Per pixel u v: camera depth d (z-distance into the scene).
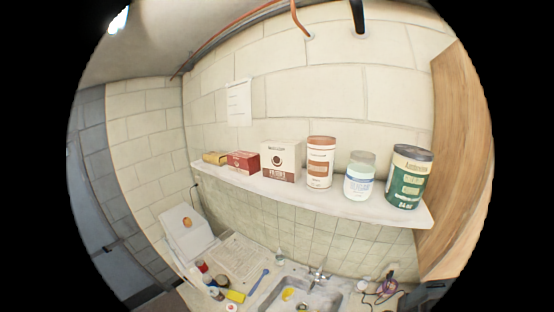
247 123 0.669
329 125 0.472
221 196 1.030
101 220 0.357
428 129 0.268
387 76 0.306
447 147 0.175
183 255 0.695
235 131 0.733
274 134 0.607
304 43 0.413
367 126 0.399
